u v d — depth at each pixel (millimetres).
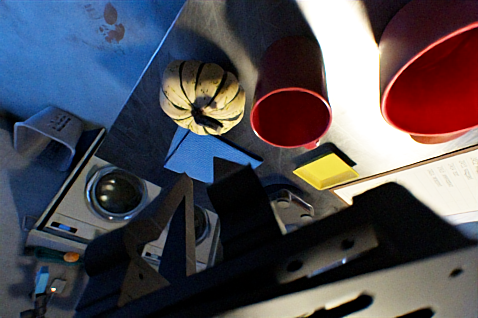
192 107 281
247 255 66
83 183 1698
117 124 431
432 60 250
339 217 62
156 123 412
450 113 220
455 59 234
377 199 61
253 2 240
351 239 62
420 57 249
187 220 135
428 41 161
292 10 240
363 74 283
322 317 51
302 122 277
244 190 81
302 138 262
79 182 1684
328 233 60
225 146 415
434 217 51
